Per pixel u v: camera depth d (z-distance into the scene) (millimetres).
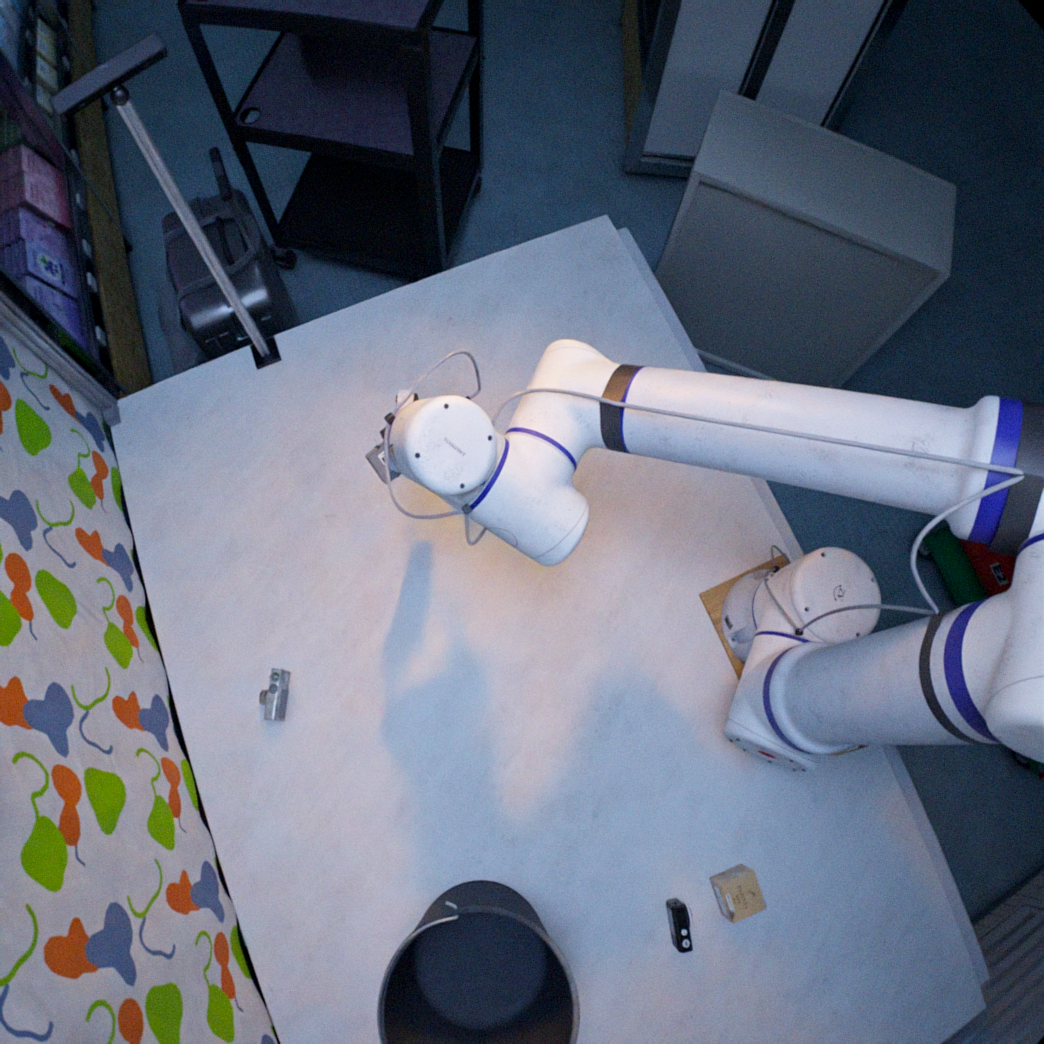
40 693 824
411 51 1401
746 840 1153
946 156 2666
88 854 788
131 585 1216
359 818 1155
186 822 1089
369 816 1157
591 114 2654
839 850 1147
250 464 1340
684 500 1333
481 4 1756
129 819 915
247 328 1296
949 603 2092
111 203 2321
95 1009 659
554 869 1137
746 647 1192
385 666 1231
